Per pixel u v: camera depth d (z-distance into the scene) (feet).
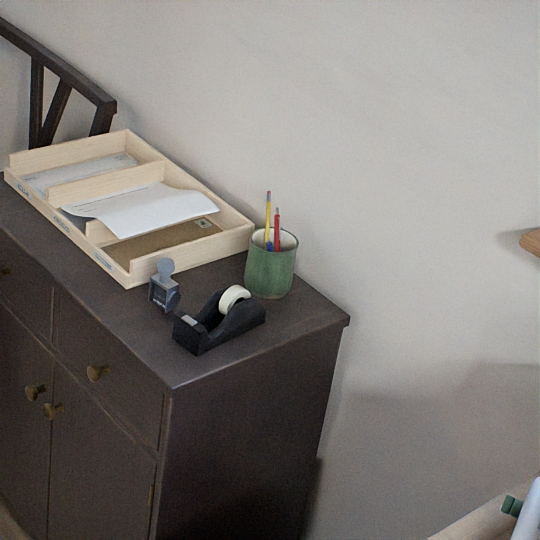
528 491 4.489
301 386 6.093
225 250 6.274
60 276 5.915
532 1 4.668
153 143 7.208
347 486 6.591
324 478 6.750
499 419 5.472
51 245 6.154
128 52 7.141
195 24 6.510
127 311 5.734
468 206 5.246
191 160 6.925
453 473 5.839
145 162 7.012
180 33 6.649
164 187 6.782
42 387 6.460
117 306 5.759
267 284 5.939
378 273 5.863
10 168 6.635
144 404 5.594
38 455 6.816
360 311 6.061
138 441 5.760
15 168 6.658
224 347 5.592
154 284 5.754
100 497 6.291
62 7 7.617
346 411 6.401
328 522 6.843
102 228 6.161
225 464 5.986
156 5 6.761
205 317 5.631
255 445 6.089
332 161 5.904
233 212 6.424
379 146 5.598
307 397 6.194
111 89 7.423
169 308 5.749
